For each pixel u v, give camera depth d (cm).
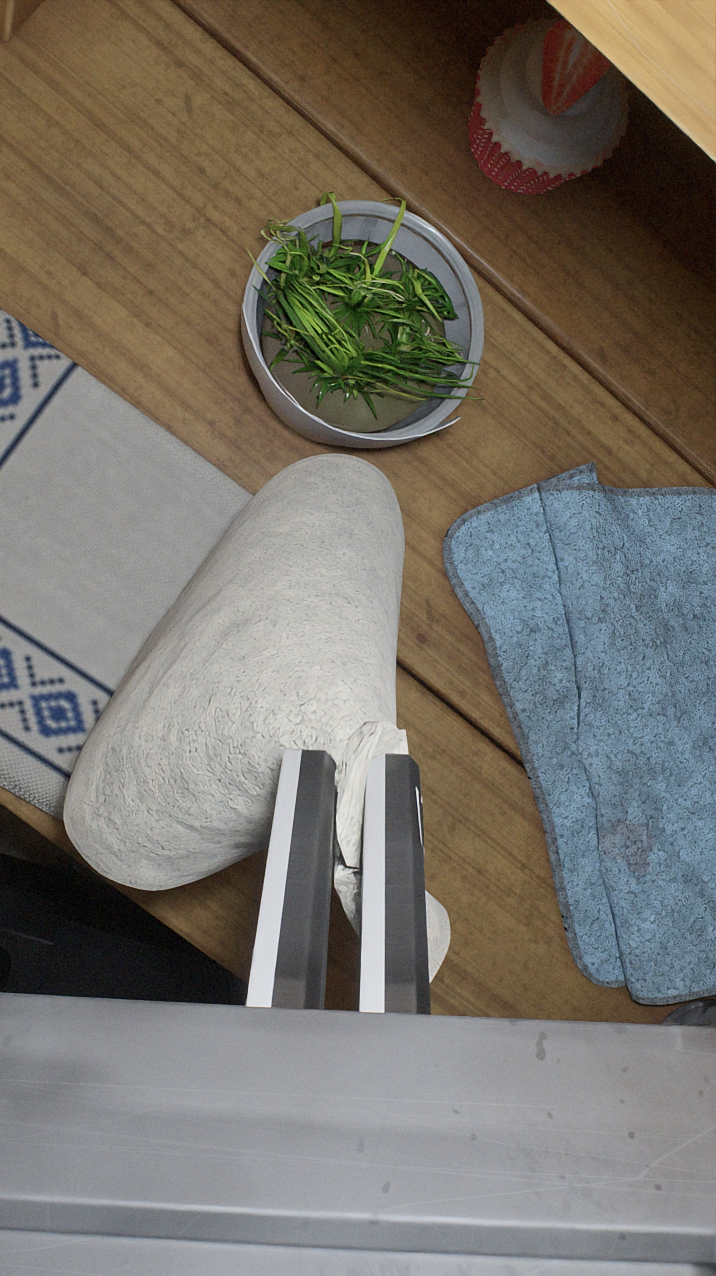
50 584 42.1
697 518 47.9
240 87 44.2
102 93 43.2
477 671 46.5
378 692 19.9
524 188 46.0
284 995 12.6
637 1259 9.4
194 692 21.9
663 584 47.5
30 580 42.0
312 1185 9.7
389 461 45.6
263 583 24.6
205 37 43.9
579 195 47.1
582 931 47.1
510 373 46.6
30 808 43.0
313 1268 9.3
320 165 44.9
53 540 42.2
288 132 44.6
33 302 42.8
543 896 47.2
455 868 46.4
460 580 45.7
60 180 42.9
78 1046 10.8
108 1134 10.0
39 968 105.7
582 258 47.2
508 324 46.6
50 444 41.9
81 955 108.5
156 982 110.0
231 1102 10.3
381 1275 9.3
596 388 47.4
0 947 104.7
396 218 39.3
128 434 42.4
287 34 44.6
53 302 42.9
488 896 46.7
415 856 15.0
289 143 44.6
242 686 20.3
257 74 44.8
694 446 48.3
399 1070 10.6
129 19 43.3
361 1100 10.4
